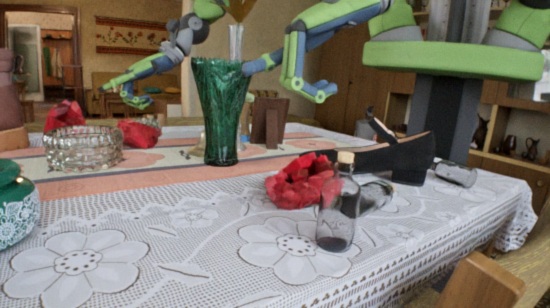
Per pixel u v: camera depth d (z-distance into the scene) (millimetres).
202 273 259
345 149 612
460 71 821
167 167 534
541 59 731
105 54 6348
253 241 316
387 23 936
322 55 3350
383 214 410
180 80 7454
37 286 218
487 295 239
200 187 456
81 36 5983
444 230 387
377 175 589
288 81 348
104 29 6193
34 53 10596
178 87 7473
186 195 426
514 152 2007
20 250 260
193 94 3070
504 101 1967
